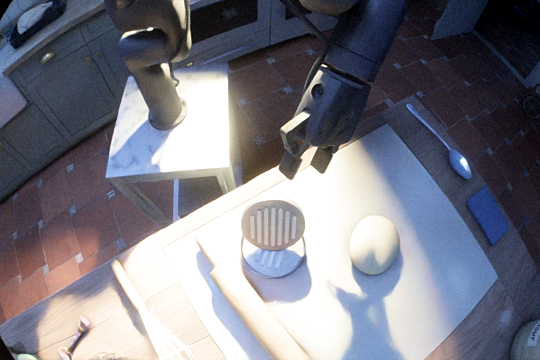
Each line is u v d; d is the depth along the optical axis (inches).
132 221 57.76
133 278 19.95
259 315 17.94
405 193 24.60
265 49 81.74
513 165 71.34
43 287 47.81
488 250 22.58
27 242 51.75
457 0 75.16
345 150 26.02
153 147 29.55
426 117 28.58
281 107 72.71
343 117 15.16
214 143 30.16
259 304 18.51
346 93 14.42
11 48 33.91
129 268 20.25
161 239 21.54
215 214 22.78
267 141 68.27
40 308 17.20
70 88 48.77
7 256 48.77
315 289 20.78
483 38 101.93
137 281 19.89
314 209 23.49
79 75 48.11
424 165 25.98
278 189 24.03
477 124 76.54
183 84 33.54
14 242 50.98
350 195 24.20
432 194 24.73
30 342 15.33
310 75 15.39
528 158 73.36
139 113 31.40
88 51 45.01
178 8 18.34
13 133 43.72
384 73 81.32
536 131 79.70
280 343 17.15
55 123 51.99
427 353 18.57
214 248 20.49
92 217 57.08
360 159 25.73
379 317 19.98
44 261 50.64
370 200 24.11
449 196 24.75
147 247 21.15
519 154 73.55
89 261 52.68
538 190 68.32
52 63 40.40
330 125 15.25
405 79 81.17
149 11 16.99
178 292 19.91
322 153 18.87
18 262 48.93
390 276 21.42
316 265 21.58
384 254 20.43
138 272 20.21
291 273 21.22
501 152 72.93
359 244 20.74
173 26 18.90
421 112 28.82
